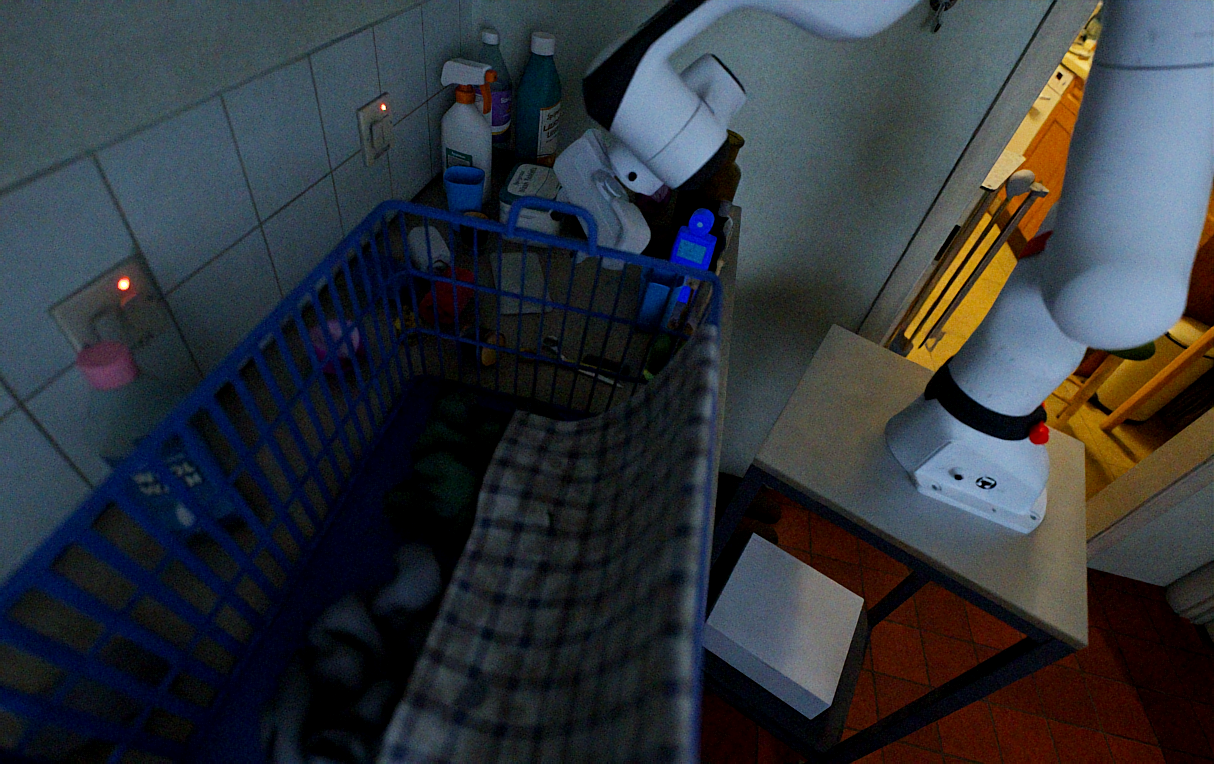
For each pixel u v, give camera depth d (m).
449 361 0.781
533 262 0.954
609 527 0.520
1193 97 0.462
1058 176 3.035
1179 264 0.496
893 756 1.345
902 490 0.765
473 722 0.427
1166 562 1.740
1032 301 0.661
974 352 0.694
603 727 0.360
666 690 0.306
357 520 0.594
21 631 0.299
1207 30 0.437
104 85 0.470
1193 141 0.478
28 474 0.480
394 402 0.694
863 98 1.060
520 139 1.058
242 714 0.460
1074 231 0.541
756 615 1.207
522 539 0.539
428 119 1.032
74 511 0.320
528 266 0.943
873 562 1.716
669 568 0.364
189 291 0.600
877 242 1.241
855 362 0.945
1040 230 0.652
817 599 1.255
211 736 0.446
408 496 0.574
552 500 0.561
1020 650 0.712
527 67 0.993
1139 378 2.280
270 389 0.468
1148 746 1.452
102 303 0.498
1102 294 0.511
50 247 0.452
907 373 0.946
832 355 0.948
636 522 0.477
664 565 0.373
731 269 1.058
